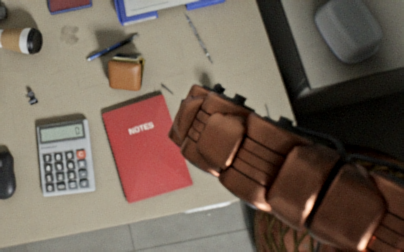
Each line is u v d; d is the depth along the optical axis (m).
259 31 1.169
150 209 1.125
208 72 1.173
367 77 1.219
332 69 1.137
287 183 0.498
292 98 1.368
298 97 1.306
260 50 1.157
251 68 1.152
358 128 1.736
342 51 1.108
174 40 1.212
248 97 1.137
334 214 0.470
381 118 1.726
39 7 1.321
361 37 1.058
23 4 1.335
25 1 1.336
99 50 1.251
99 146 1.189
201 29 1.203
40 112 1.246
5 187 1.180
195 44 1.197
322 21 1.136
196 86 0.669
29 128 1.242
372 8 1.149
